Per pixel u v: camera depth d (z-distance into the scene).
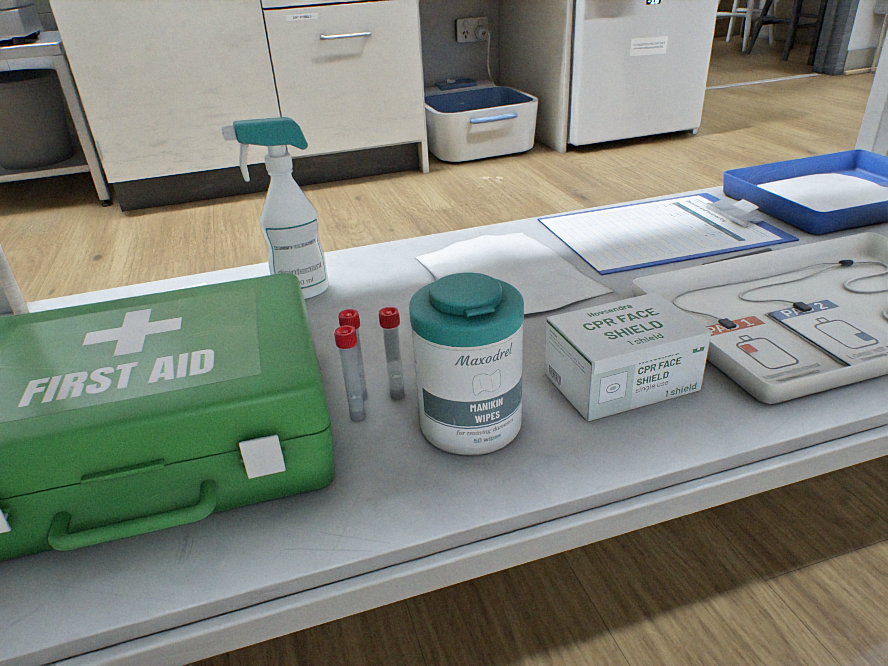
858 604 0.695
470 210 1.773
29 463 0.481
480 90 2.348
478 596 0.729
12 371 0.558
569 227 1.047
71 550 0.528
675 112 2.194
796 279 0.849
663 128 2.209
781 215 1.024
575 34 1.997
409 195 1.905
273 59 1.777
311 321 0.834
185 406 0.501
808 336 0.728
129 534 0.492
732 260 0.855
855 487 0.838
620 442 0.605
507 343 0.548
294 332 0.590
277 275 0.696
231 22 1.705
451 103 2.338
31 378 0.547
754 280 0.859
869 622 0.677
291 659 0.676
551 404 0.660
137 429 0.492
